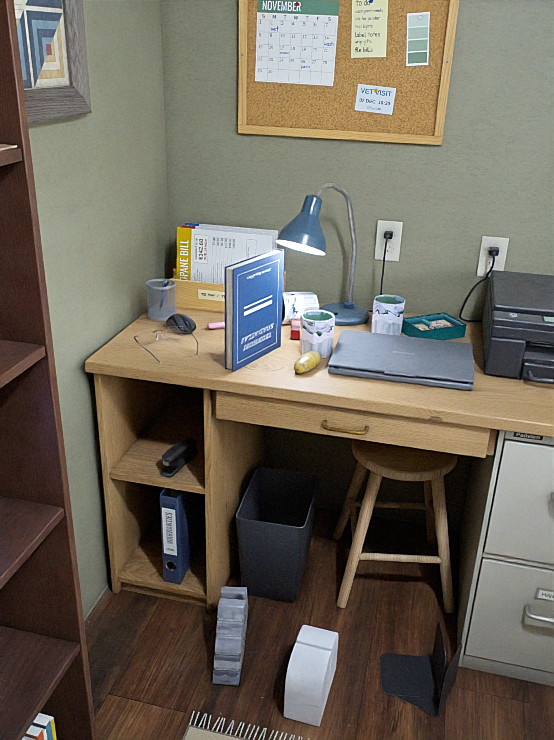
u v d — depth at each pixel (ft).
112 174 5.841
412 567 7.194
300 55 6.174
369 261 6.792
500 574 5.572
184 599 6.646
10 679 4.222
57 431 3.842
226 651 5.835
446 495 7.620
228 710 5.604
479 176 6.244
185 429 6.901
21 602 4.466
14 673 4.262
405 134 6.208
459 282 6.663
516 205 6.266
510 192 6.235
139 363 5.624
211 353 5.842
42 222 4.927
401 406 5.116
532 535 5.362
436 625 6.486
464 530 7.112
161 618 6.468
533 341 5.382
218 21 6.256
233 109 6.530
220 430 6.001
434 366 5.502
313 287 7.037
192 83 6.526
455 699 5.760
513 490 5.249
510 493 5.265
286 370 5.582
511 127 6.025
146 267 6.749
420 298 6.816
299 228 5.570
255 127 6.495
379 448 6.442
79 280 5.533
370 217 6.621
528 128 5.997
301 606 6.654
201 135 6.699
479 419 5.009
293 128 6.416
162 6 6.320
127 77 5.881
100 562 6.594
